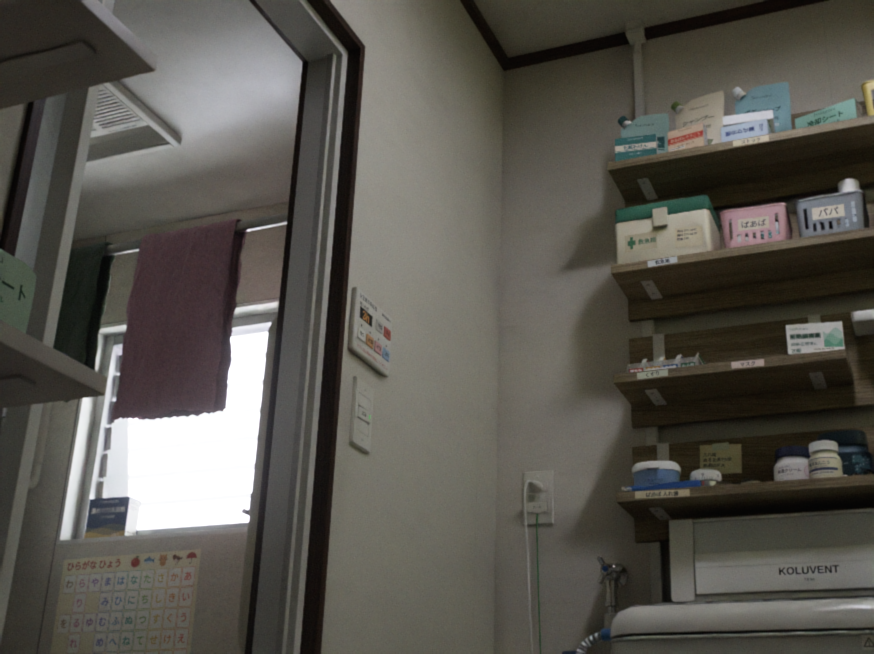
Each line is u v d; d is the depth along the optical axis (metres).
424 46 2.596
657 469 2.390
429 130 2.561
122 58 1.186
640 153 2.627
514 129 3.026
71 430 3.233
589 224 2.832
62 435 3.239
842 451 2.275
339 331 2.029
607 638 2.103
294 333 2.040
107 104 2.804
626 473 2.560
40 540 3.131
